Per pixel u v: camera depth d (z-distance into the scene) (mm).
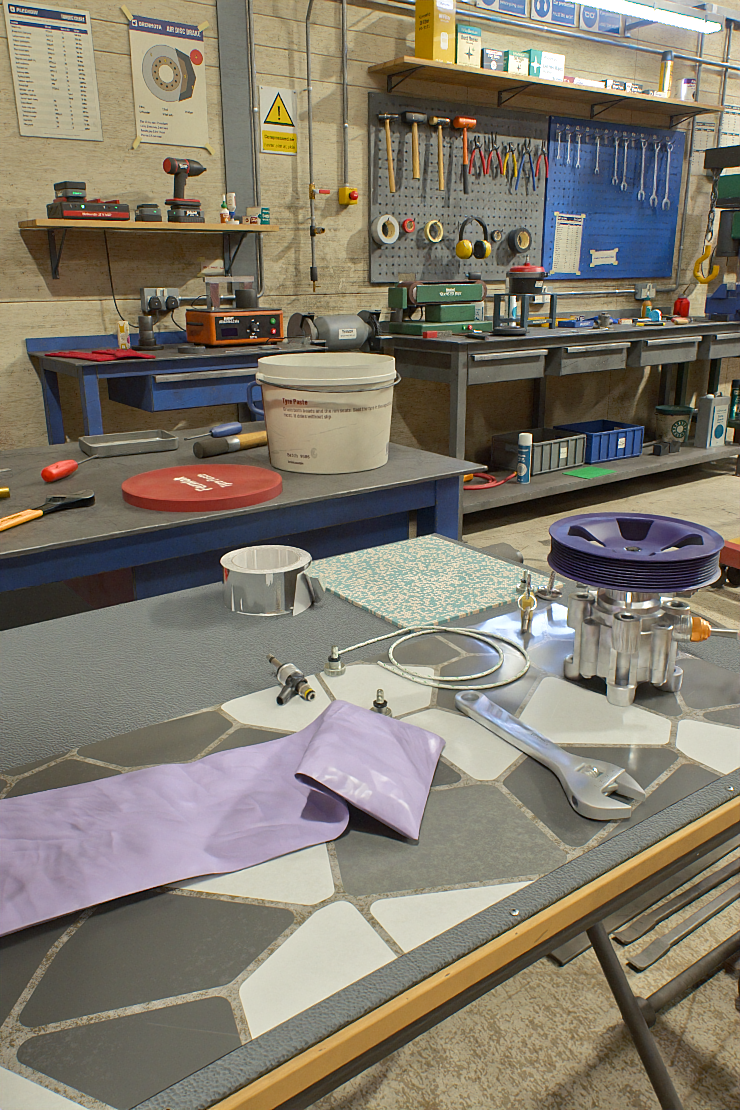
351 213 4015
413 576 1103
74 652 901
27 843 569
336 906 539
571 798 635
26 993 477
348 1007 467
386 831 610
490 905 539
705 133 5296
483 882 560
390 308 4272
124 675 849
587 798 623
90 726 755
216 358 3234
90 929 523
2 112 3099
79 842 574
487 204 4432
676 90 4848
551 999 1514
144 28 3300
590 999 1514
